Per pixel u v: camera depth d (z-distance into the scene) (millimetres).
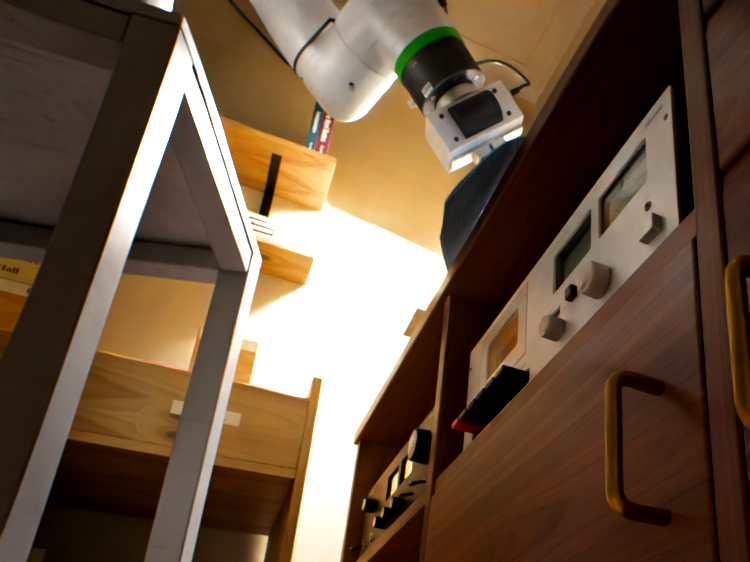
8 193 778
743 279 295
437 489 791
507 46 2440
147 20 591
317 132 1836
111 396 1152
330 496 1698
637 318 438
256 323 1753
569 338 583
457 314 902
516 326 726
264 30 2071
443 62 893
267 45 2058
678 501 359
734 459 326
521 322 698
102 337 1556
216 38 1976
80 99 667
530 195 753
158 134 572
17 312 1293
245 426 1248
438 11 904
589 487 451
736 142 378
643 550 379
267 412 1277
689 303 388
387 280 1991
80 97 665
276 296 1804
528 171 722
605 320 488
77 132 700
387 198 2090
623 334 451
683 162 490
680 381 380
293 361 1768
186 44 613
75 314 478
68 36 580
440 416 838
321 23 939
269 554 1439
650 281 433
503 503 585
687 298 391
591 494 446
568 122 667
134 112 553
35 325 469
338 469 1731
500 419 646
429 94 905
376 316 1933
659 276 424
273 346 1755
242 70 1984
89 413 1126
